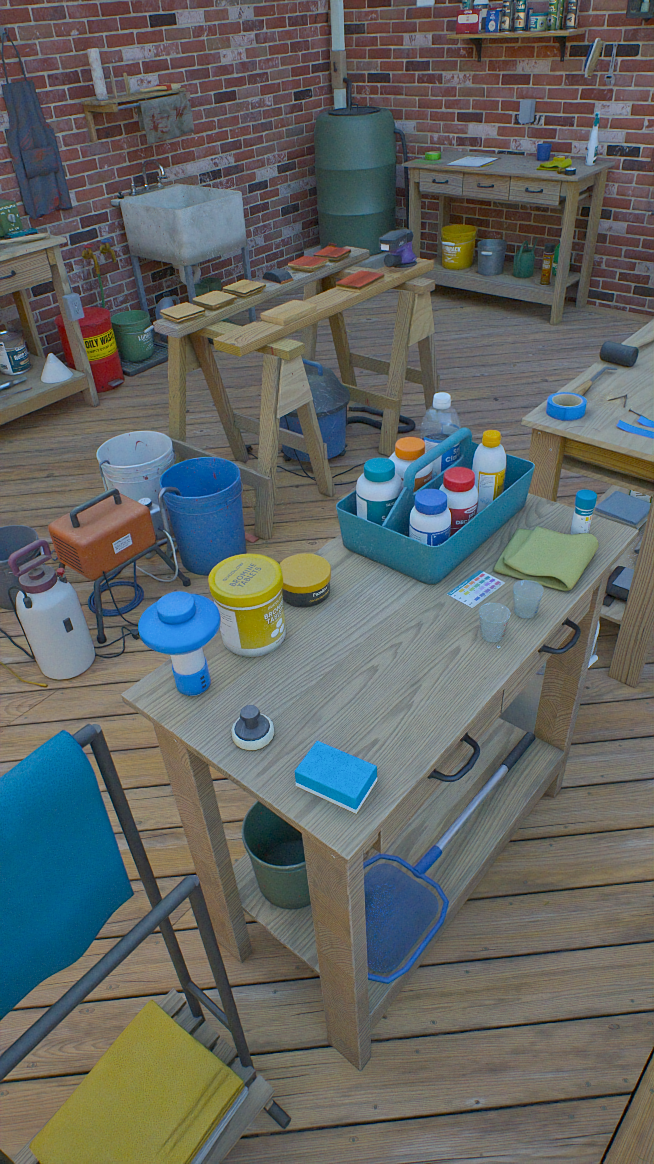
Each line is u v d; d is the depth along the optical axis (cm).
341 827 103.7
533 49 451.2
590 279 497.6
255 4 477.2
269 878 156.5
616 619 230.9
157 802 211.9
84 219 443.0
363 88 533.9
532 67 456.5
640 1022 160.7
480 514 145.0
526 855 192.6
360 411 399.2
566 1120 147.7
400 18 492.8
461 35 454.4
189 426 396.9
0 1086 158.2
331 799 106.5
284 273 321.0
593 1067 154.6
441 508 139.0
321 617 138.6
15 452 385.5
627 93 431.1
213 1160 132.5
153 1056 140.2
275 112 519.5
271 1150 146.7
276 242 564.1
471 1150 144.9
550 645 146.6
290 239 573.9
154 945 179.9
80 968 176.6
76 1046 163.4
